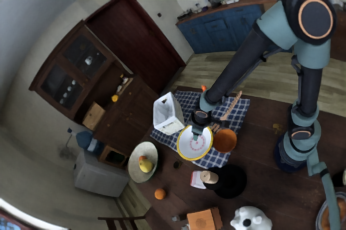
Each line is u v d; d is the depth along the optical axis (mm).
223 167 525
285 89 1222
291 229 188
